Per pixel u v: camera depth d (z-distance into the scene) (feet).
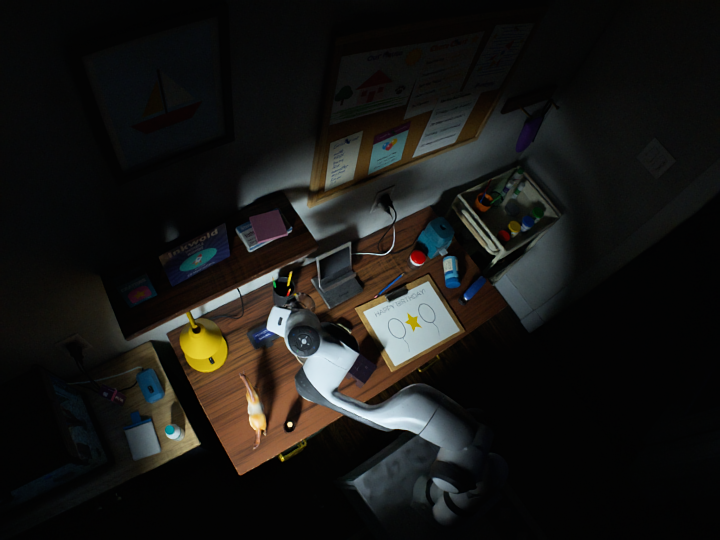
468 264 5.789
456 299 5.501
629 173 5.130
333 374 3.130
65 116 1.935
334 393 3.164
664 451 6.583
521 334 8.190
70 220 2.531
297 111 3.005
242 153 3.048
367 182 4.391
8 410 2.956
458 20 2.968
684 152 4.323
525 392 7.618
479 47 3.456
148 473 4.103
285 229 3.478
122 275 2.788
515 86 4.536
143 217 2.964
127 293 2.877
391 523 4.563
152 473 4.349
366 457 6.678
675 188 4.619
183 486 5.995
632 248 5.486
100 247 2.924
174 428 3.866
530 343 8.125
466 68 3.631
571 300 6.931
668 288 9.470
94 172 2.357
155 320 3.049
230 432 4.310
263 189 3.576
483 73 3.854
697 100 3.910
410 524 4.583
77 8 1.531
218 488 6.080
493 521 6.398
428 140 4.399
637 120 4.702
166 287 3.186
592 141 5.429
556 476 6.909
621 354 8.333
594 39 4.583
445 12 2.909
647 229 5.155
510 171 6.494
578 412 7.565
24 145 1.898
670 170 4.585
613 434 7.407
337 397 3.139
